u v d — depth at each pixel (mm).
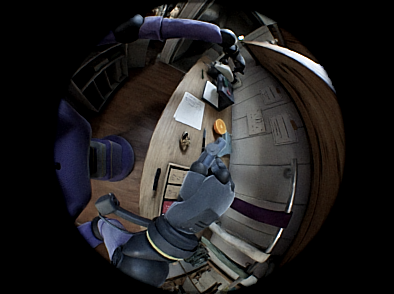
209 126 322
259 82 302
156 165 189
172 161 217
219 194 64
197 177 74
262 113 284
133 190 689
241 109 406
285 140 178
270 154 225
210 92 335
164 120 214
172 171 208
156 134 197
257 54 175
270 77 229
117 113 631
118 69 350
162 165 199
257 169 255
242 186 283
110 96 515
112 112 579
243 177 295
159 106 1013
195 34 63
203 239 188
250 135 322
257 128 290
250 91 362
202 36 70
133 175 730
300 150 122
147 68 833
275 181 178
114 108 593
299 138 129
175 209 59
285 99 175
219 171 76
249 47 178
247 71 398
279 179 168
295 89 81
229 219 255
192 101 281
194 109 282
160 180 189
